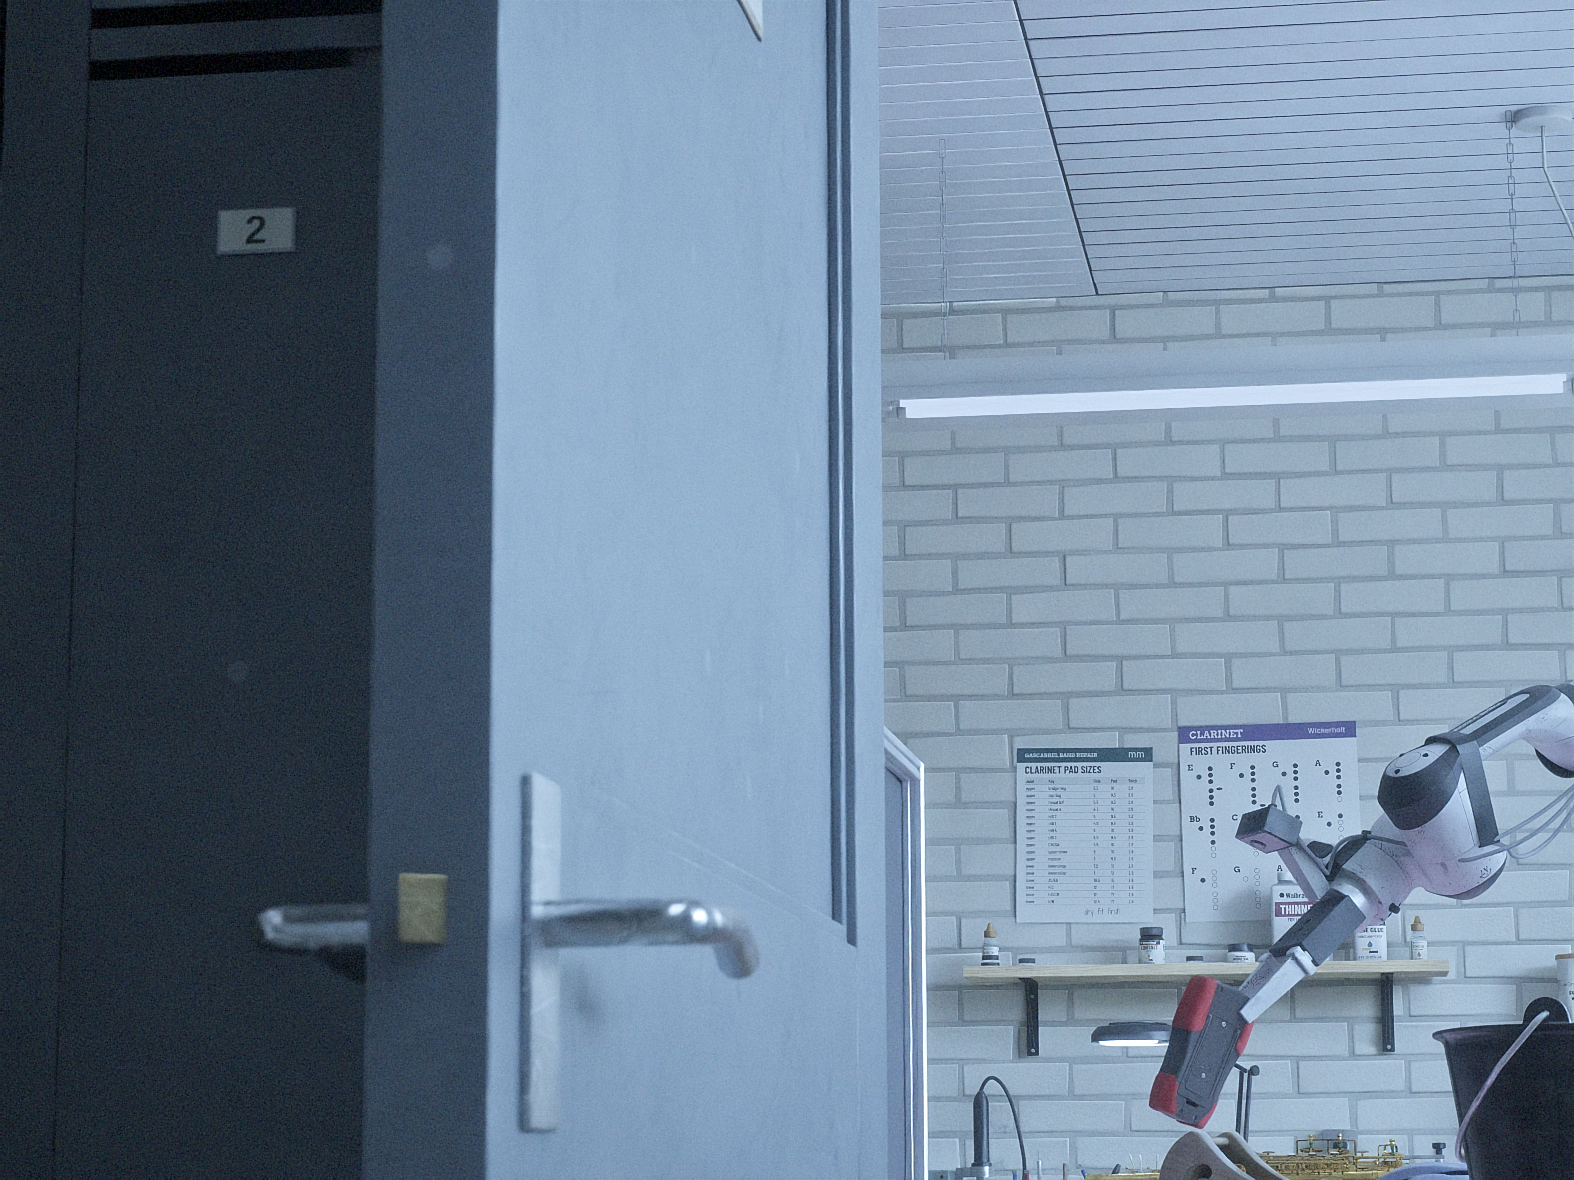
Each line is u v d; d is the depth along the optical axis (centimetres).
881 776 212.1
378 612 116.3
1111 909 719.3
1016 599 733.7
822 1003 185.6
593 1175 128.2
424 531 116.6
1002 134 630.6
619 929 118.8
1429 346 607.8
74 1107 184.7
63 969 186.1
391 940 114.4
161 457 190.2
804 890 188.9
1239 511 729.9
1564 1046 352.1
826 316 204.0
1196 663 725.6
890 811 505.5
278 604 187.7
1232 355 612.9
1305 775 717.8
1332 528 726.3
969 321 745.5
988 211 679.3
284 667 187.0
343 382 189.3
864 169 212.9
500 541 116.8
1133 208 677.7
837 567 202.2
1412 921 709.7
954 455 741.1
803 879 188.7
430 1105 113.2
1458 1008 705.5
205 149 192.9
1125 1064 714.0
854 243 207.3
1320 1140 663.2
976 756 729.4
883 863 211.7
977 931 723.2
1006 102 612.3
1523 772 711.5
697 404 161.4
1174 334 738.3
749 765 172.5
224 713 187.1
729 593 168.4
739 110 175.6
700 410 162.1
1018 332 743.6
